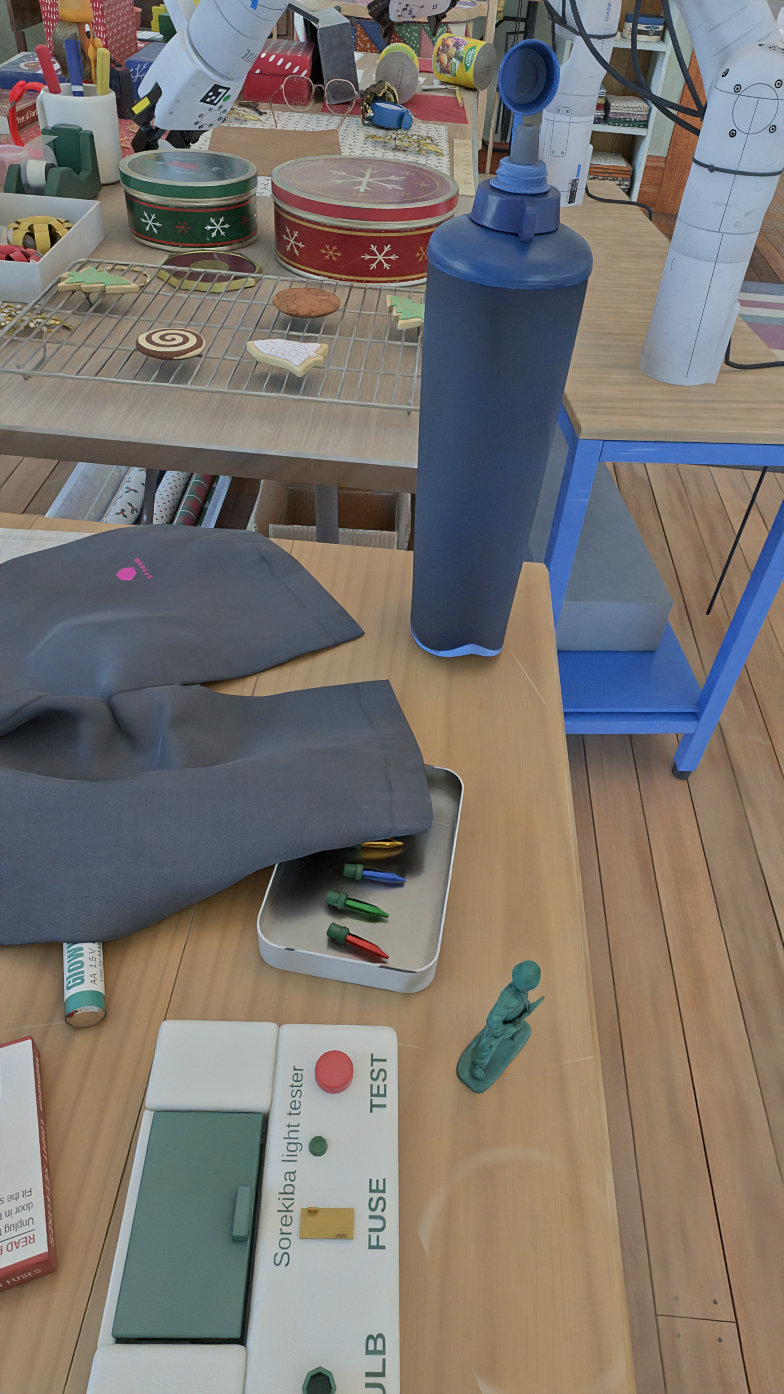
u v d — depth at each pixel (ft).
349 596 1.777
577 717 4.345
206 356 2.283
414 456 2.083
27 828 1.182
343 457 2.052
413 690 1.587
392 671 1.620
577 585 4.503
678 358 3.465
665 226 12.351
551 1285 0.930
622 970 3.839
